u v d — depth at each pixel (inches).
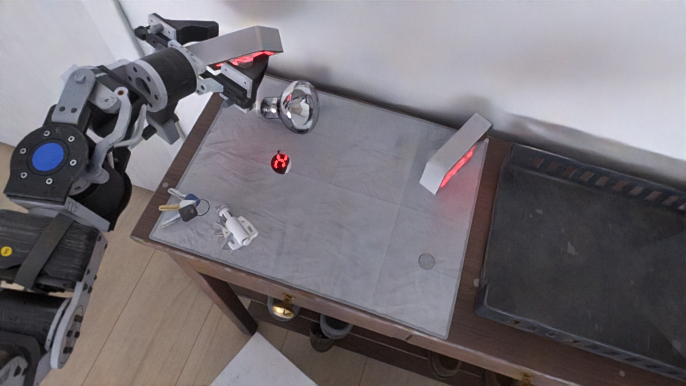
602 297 23.25
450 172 24.24
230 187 25.40
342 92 29.61
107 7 28.64
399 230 24.63
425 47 24.16
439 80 25.93
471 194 25.82
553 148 27.86
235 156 26.32
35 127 52.84
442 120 28.89
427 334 22.22
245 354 33.57
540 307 22.88
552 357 21.94
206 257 23.49
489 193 25.94
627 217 25.42
